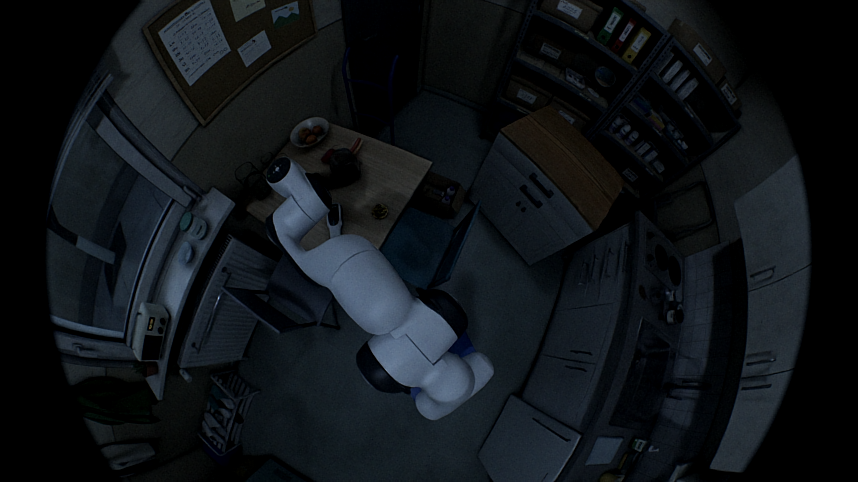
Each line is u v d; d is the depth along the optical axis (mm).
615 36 709
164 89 272
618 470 557
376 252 371
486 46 1508
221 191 796
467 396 395
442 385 359
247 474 857
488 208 1754
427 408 538
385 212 976
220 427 904
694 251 871
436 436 1353
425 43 1692
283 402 1302
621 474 527
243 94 632
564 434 768
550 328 1608
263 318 747
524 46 1304
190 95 392
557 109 1461
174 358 653
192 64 314
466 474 1261
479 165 2006
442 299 381
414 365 346
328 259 354
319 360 1436
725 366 362
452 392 355
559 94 1387
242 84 585
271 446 1160
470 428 1388
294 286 1132
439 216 1822
